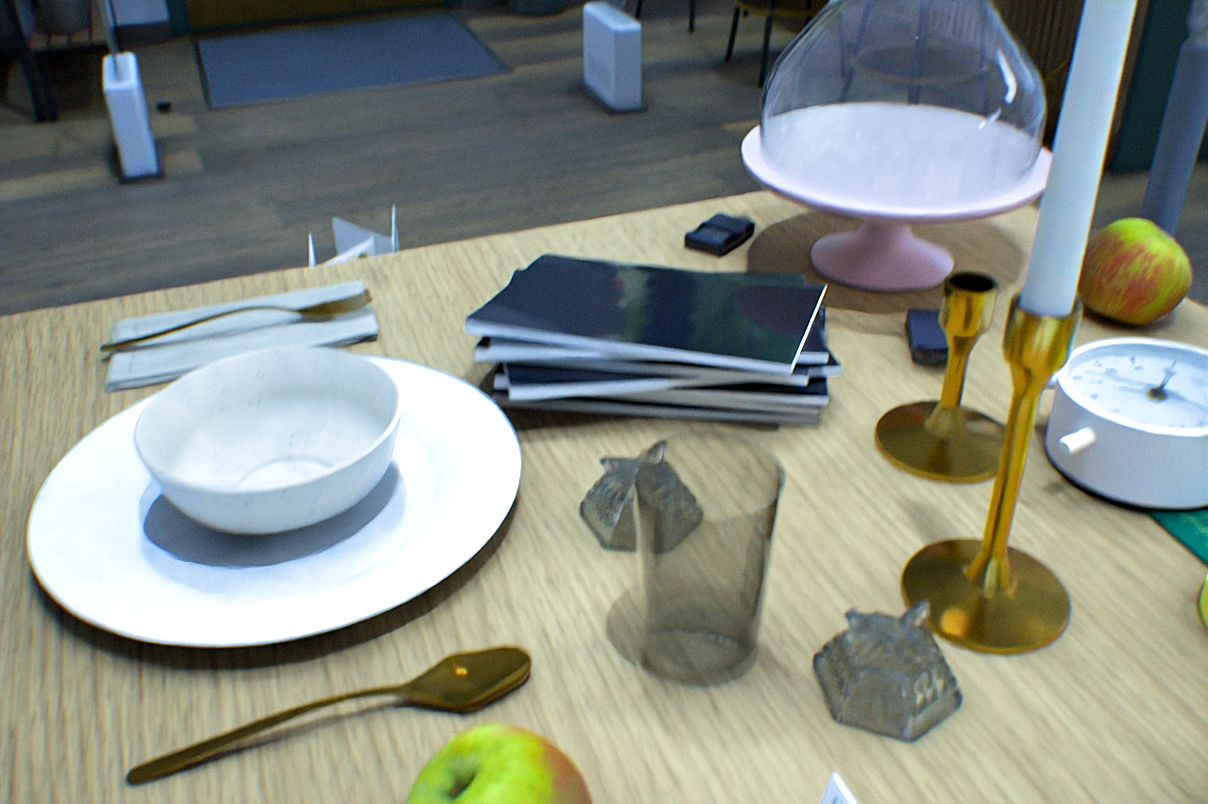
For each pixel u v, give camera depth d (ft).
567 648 1.883
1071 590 1.981
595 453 2.341
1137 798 1.623
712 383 2.394
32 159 10.722
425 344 2.721
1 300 8.360
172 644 1.904
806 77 12.446
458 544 2.013
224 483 2.186
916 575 1.986
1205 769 1.663
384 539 2.096
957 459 2.260
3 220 9.559
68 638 1.919
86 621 1.952
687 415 2.445
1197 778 1.650
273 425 2.302
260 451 2.267
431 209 9.623
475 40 13.781
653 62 12.979
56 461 2.344
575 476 2.276
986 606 1.903
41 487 2.156
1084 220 1.571
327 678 1.835
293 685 1.824
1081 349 2.323
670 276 2.707
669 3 15.145
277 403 2.316
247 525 1.974
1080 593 1.975
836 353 2.659
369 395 2.258
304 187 10.062
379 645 1.895
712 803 1.626
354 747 1.718
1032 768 1.669
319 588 1.963
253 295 2.943
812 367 2.420
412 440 2.354
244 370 2.279
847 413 2.450
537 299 2.575
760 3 15.079
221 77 12.704
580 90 12.185
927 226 3.235
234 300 2.921
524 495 2.227
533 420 2.445
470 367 2.630
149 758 1.707
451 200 9.776
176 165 10.543
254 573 2.024
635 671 1.838
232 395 2.277
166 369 2.620
